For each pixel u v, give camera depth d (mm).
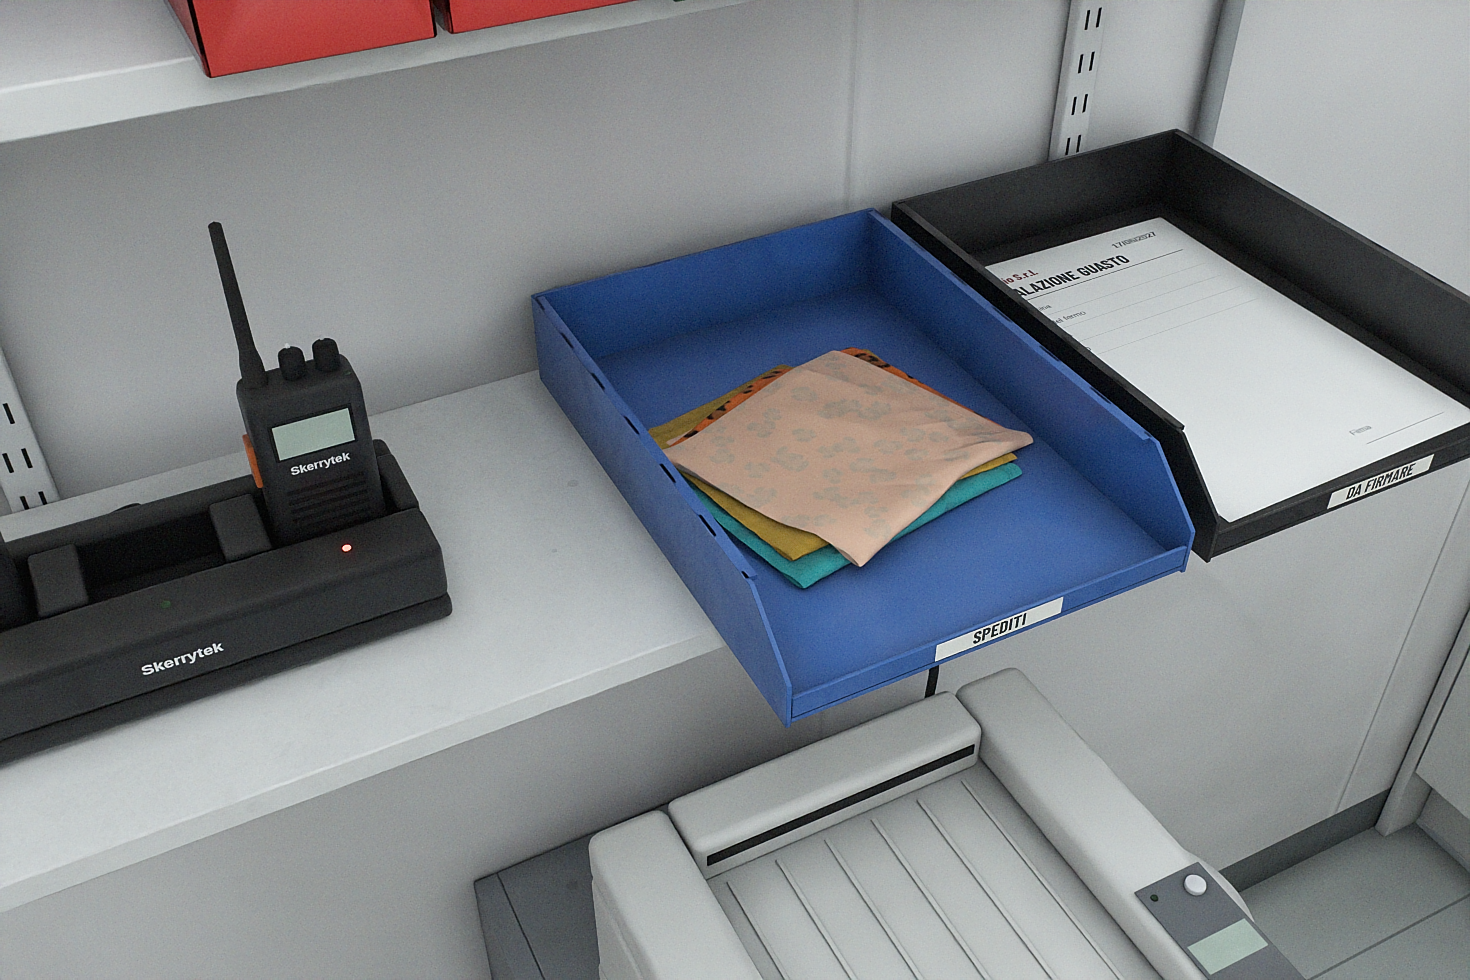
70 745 715
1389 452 884
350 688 744
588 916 1241
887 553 814
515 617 784
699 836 1006
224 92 499
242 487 785
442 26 506
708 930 948
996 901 1014
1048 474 869
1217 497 851
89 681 694
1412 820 2183
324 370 726
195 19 460
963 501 843
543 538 835
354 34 486
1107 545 819
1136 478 821
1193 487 806
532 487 871
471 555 823
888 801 1080
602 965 1090
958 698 1115
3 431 826
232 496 781
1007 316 924
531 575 810
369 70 517
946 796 1089
